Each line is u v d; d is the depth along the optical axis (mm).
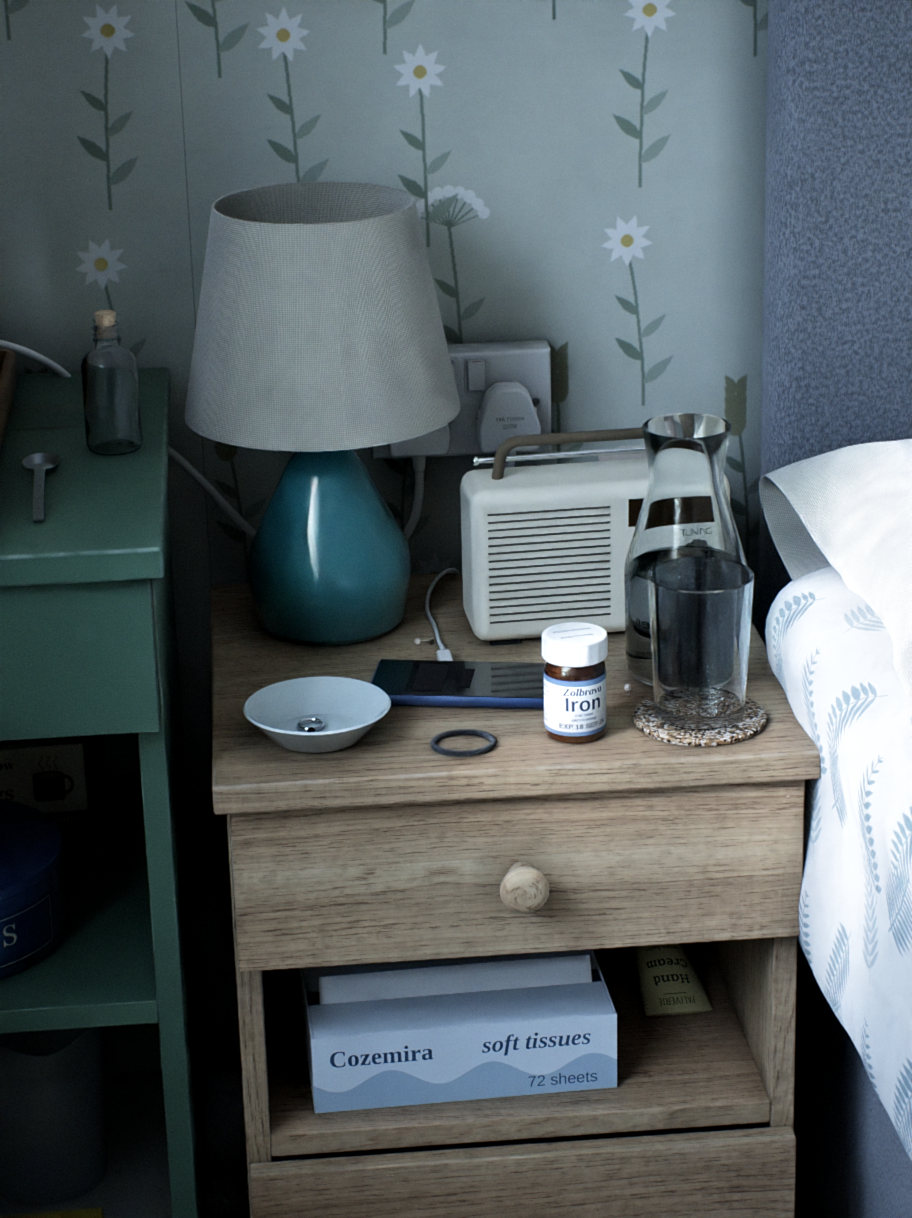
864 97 2050
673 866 1885
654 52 2108
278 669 2016
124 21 2064
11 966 1920
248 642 2069
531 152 2127
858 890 1763
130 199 2112
